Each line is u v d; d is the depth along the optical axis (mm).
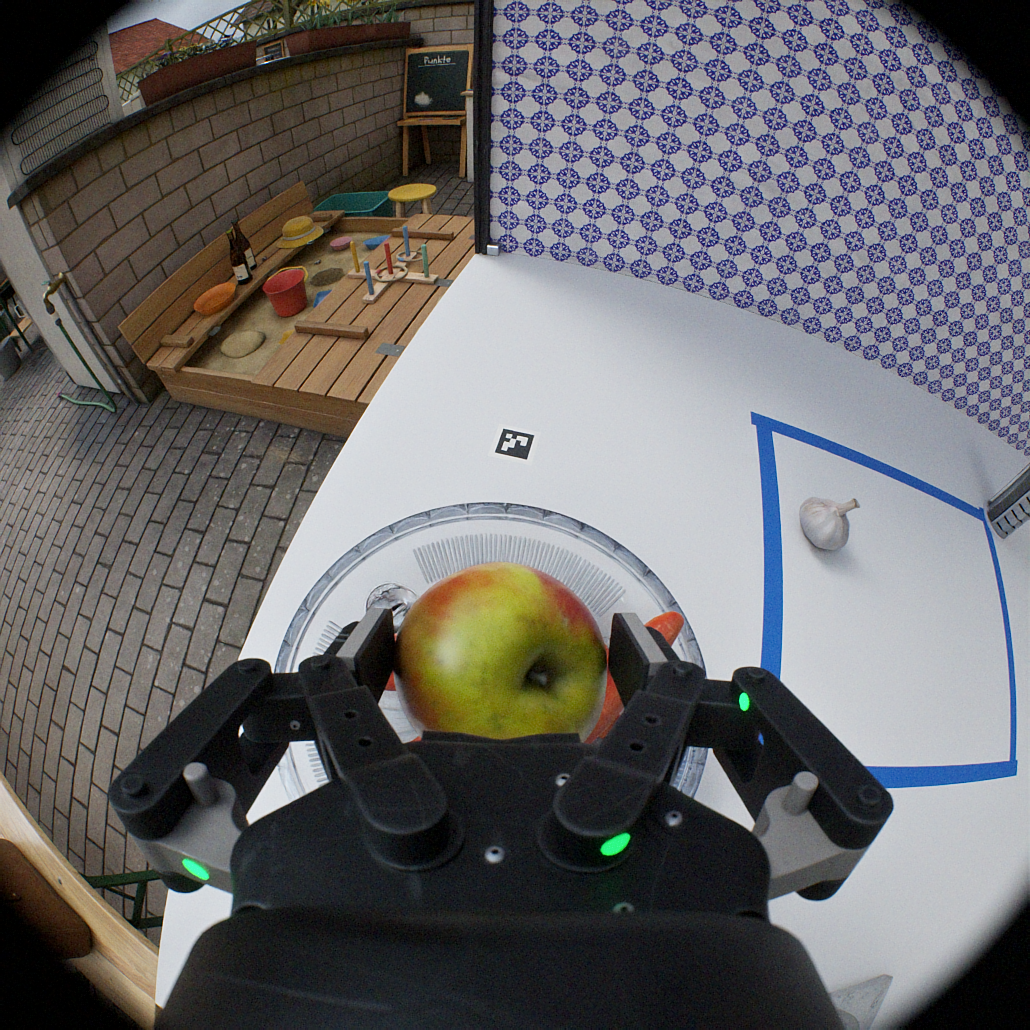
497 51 366
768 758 76
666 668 104
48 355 1735
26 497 1185
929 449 495
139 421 1393
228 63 920
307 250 1809
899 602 370
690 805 60
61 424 1401
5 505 1154
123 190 869
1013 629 342
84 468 1270
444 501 413
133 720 851
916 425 520
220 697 80
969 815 231
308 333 1301
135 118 698
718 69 317
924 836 234
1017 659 319
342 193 2055
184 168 1083
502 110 446
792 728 75
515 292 592
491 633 123
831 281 512
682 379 513
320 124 1675
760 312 610
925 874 209
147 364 1235
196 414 1405
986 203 260
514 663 124
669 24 282
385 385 488
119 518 1166
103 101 606
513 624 126
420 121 2241
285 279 1485
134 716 857
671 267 601
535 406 477
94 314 1008
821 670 336
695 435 467
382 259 1550
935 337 487
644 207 530
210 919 200
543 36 337
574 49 347
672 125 410
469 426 459
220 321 1370
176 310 1302
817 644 349
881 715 309
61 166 538
